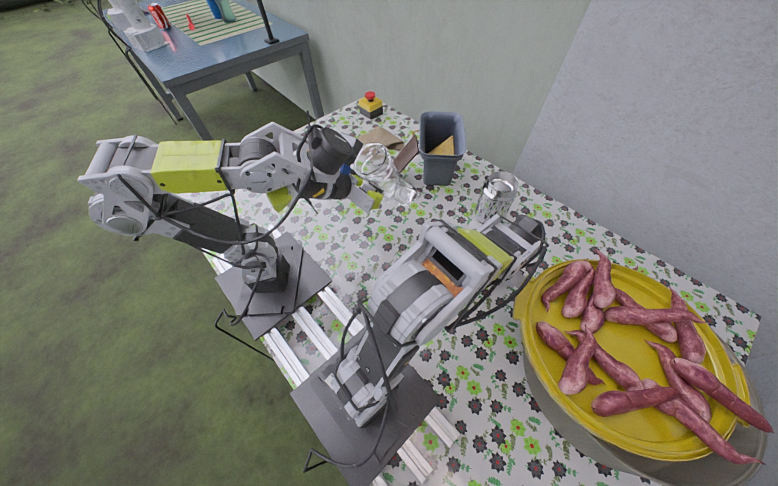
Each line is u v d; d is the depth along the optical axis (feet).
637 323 1.533
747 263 2.182
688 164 2.116
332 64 5.525
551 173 2.990
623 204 2.622
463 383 1.854
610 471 1.586
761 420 1.214
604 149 2.484
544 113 2.698
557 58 2.641
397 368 1.095
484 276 0.848
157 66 4.443
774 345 2.349
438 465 1.615
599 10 2.011
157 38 4.789
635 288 1.757
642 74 2.030
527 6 2.590
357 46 4.672
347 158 1.375
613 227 2.814
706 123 1.926
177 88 4.349
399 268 0.929
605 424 1.358
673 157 2.159
